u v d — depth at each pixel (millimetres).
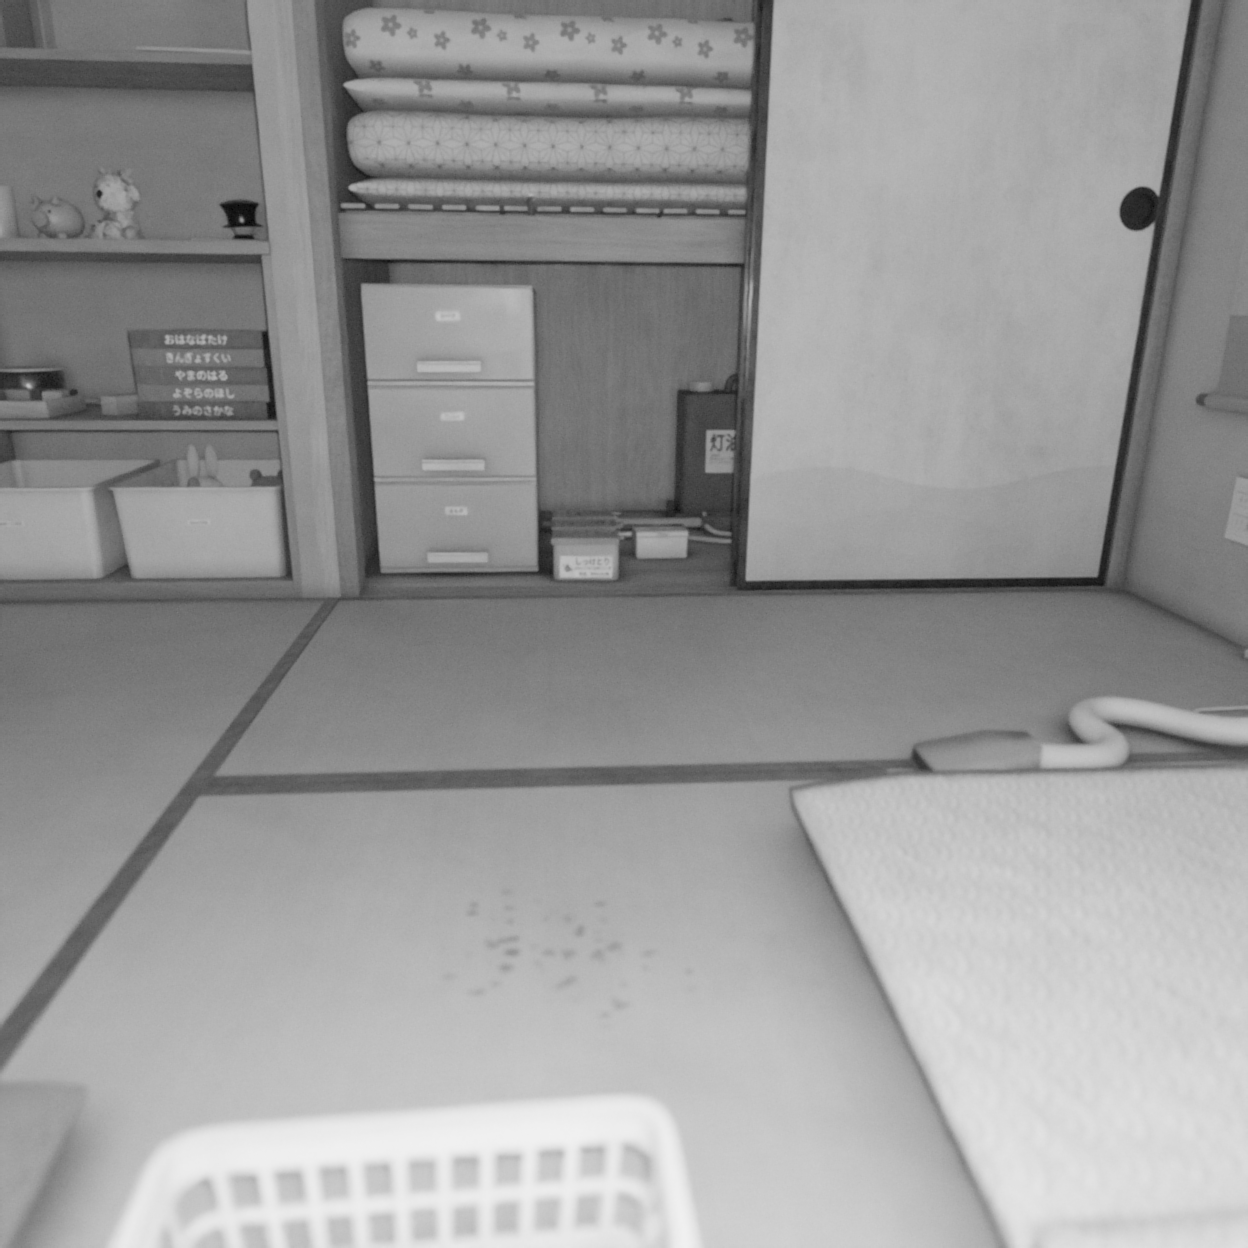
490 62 2156
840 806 1164
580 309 3064
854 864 1037
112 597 2224
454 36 2124
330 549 2227
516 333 2303
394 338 2286
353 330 2433
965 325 2190
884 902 972
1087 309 2199
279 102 1947
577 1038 900
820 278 2136
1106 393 2261
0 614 2112
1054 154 2094
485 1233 674
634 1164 768
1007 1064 764
